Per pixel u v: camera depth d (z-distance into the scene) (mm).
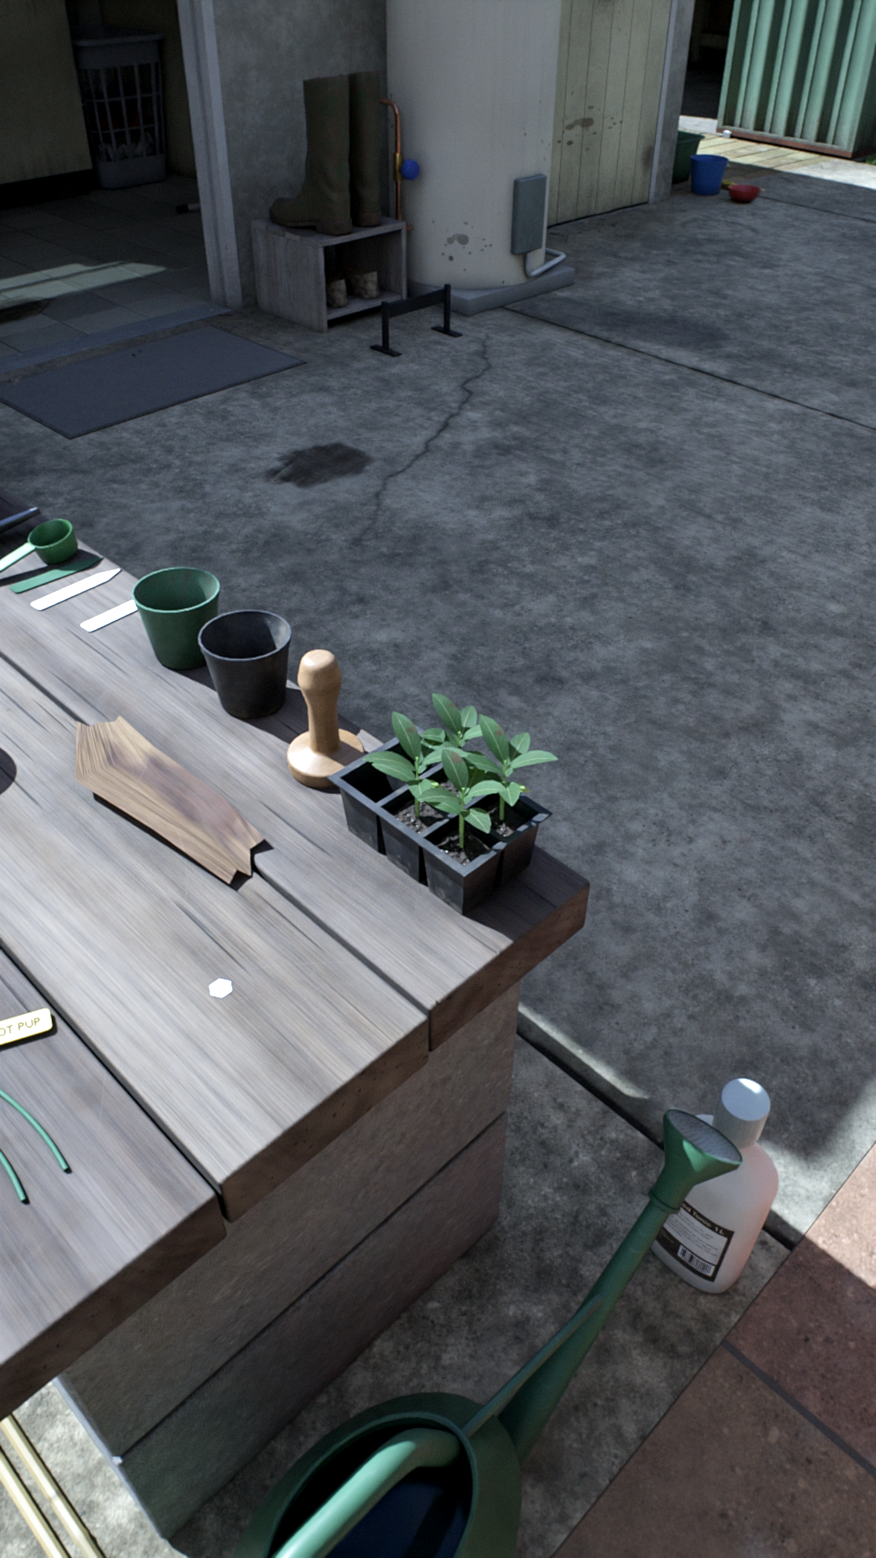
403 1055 676
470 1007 724
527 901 754
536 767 1566
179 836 782
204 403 2577
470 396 2638
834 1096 1156
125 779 830
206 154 2857
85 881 761
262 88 2842
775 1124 1129
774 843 1454
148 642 991
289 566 1992
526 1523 849
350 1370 936
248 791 837
